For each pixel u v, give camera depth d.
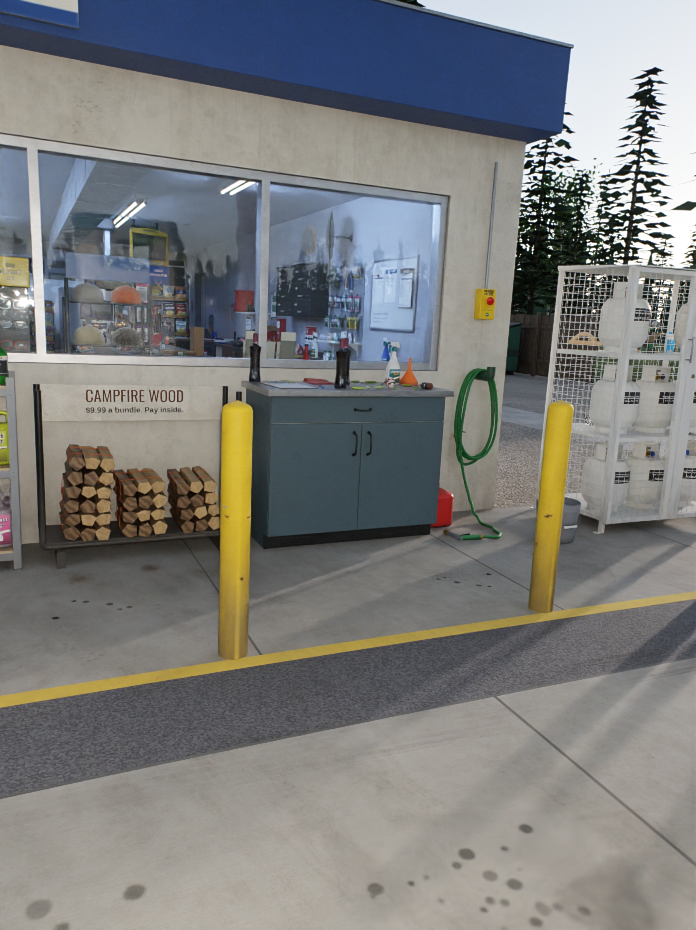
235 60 3.729
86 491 3.677
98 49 3.537
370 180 4.456
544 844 1.887
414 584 3.695
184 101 3.945
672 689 2.742
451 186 4.686
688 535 4.867
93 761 2.139
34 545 4.026
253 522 4.316
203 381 4.276
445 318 4.856
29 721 2.330
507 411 11.633
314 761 2.183
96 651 2.817
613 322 4.735
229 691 2.562
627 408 4.665
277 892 1.689
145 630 3.019
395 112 4.300
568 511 4.470
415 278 5.923
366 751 2.245
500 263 4.947
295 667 2.758
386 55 4.043
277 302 8.607
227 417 2.620
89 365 4.004
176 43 3.604
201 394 4.176
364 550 4.204
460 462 5.022
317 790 2.051
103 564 3.775
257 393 4.146
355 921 1.620
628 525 5.044
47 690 2.518
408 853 1.829
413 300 5.978
